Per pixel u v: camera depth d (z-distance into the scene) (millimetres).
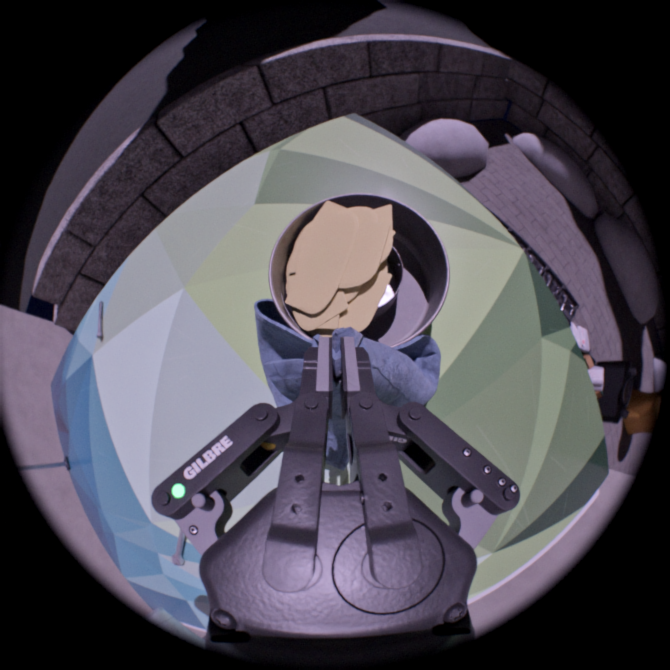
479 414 304
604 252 876
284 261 352
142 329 445
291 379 136
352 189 422
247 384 374
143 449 384
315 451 63
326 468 326
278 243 319
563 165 869
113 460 395
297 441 70
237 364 384
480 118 1297
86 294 1024
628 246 593
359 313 260
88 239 775
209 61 626
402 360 213
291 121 974
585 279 909
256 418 75
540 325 308
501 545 227
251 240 433
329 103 936
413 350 301
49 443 587
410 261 371
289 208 436
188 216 494
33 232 672
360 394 86
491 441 289
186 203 512
